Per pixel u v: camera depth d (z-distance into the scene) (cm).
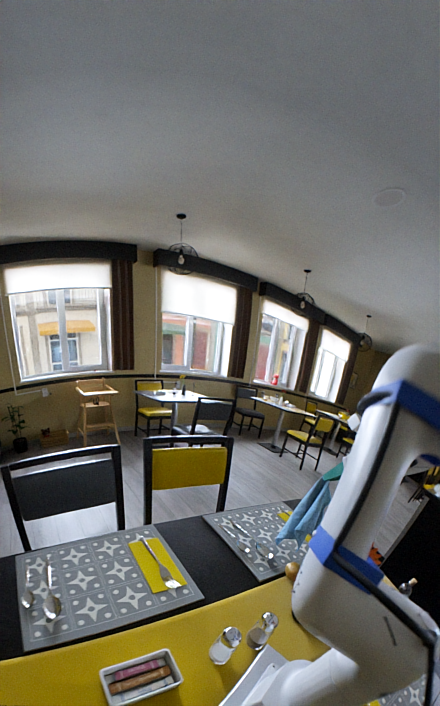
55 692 38.0
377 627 12.5
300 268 125.5
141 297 219.6
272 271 155.9
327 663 20.2
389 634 11.8
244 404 373.0
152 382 318.8
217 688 36.8
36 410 309.0
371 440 10.4
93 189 65.3
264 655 38.2
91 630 45.8
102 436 348.7
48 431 320.3
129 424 362.3
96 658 42.2
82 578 54.9
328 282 128.8
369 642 13.0
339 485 14.7
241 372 317.5
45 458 80.0
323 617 15.8
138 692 35.8
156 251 163.6
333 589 14.7
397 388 7.1
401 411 7.7
